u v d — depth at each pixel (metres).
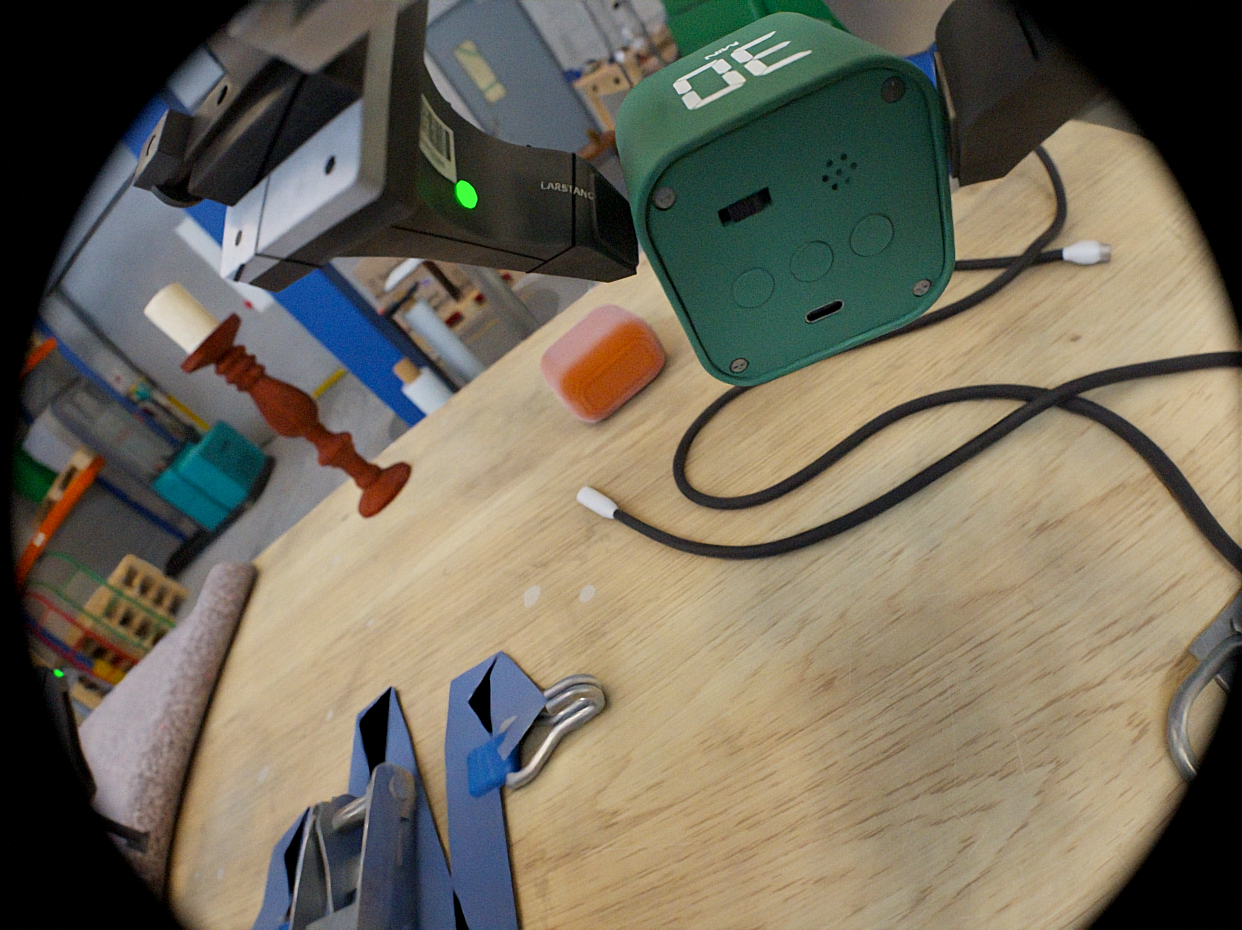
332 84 0.062
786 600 0.243
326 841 0.259
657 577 0.294
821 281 0.114
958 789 0.163
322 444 0.534
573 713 0.261
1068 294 0.260
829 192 0.099
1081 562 0.183
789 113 0.087
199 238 1.792
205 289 5.389
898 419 0.270
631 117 0.115
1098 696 0.155
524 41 5.024
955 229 0.345
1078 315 0.248
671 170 0.094
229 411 6.133
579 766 0.246
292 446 5.420
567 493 0.395
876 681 0.200
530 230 0.108
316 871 0.248
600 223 0.115
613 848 0.212
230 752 0.429
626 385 0.409
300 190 0.072
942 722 0.178
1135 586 0.168
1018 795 0.152
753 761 0.206
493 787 0.258
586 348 0.402
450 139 0.096
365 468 0.566
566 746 0.256
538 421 0.497
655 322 0.496
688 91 0.104
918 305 0.120
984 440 0.230
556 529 0.374
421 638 0.379
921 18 0.329
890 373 0.296
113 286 5.044
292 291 1.988
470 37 4.878
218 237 1.804
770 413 0.330
